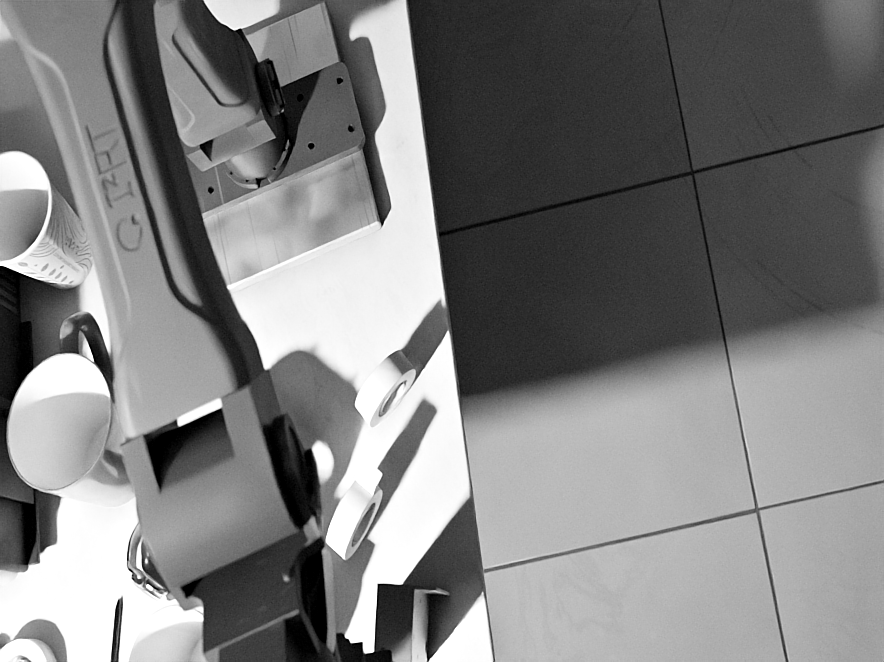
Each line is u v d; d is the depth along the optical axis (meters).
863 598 1.481
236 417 0.447
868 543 1.496
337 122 0.883
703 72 1.677
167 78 0.633
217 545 0.455
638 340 1.597
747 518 1.522
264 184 0.878
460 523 0.824
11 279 0.877
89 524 0.859
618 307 1.611
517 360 1.612
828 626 1.478
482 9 1.746
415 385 0.852
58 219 0.823
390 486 0.837
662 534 1.531
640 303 1.609
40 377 0.786
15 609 0.851
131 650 0.723
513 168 1.680
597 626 1.514
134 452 0.447
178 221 0.446
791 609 1.489
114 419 0.763
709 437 1.553
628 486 1.552
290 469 0.460
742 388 1.563
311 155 0.879
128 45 0.441
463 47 1.735
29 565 0.836
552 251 1.643
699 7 1.702
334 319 0.872
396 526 0.829
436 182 1.690
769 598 1.495
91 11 0.436
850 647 1.469
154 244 0.442
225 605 0.472
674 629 1.501
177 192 0.451
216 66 0.658
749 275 1.598
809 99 1.647
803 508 1.516
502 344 1.620
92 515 0.860
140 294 0.444
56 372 0.792
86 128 0.439
